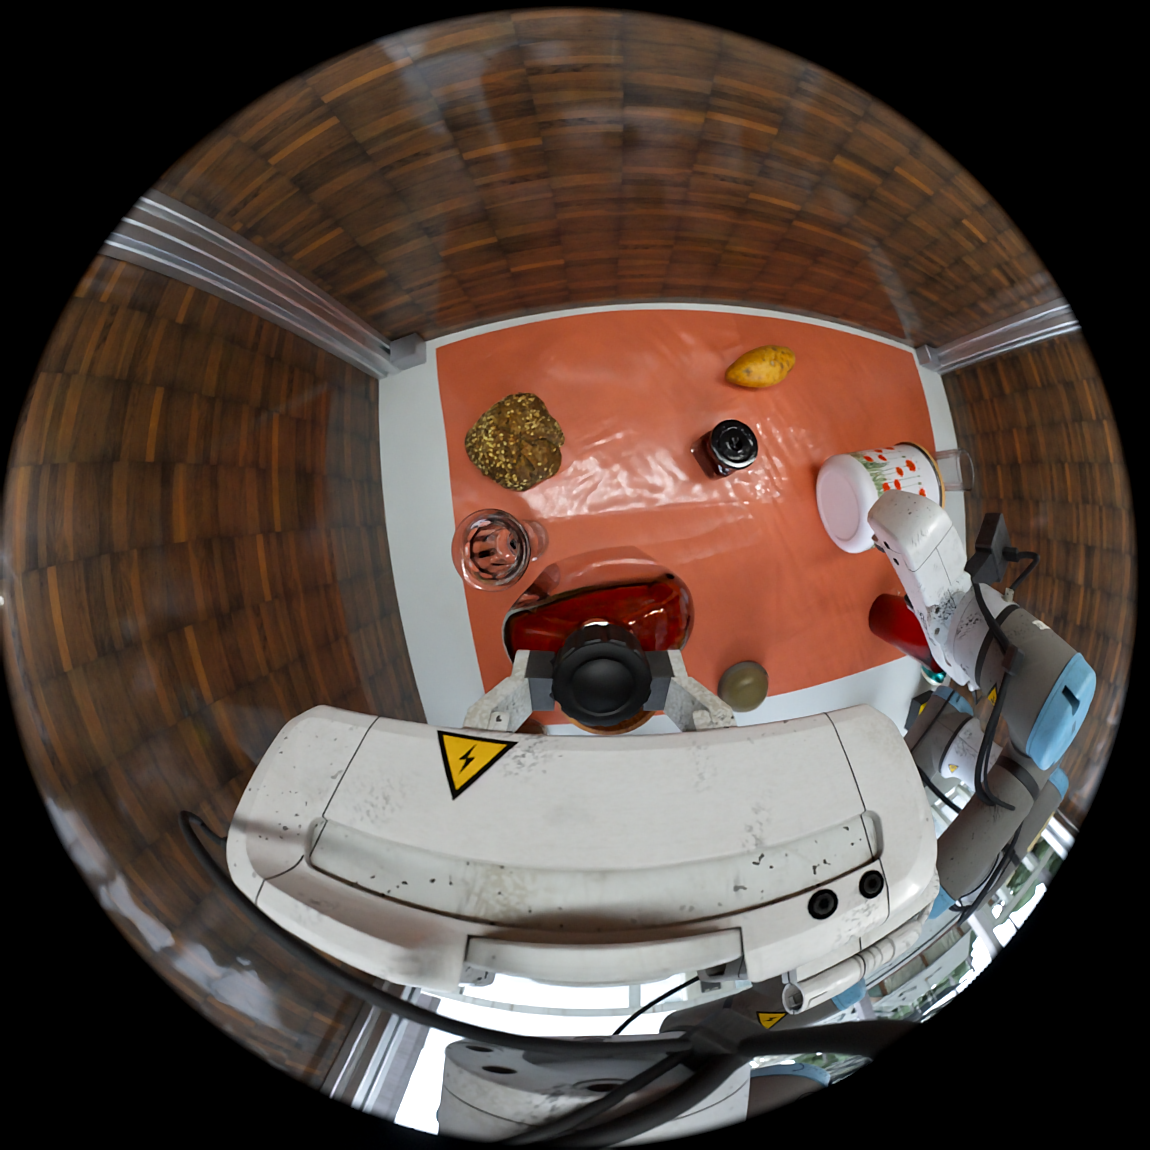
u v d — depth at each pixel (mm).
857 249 163
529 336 395
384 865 55
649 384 394
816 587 411
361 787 70
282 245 129
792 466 391
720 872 54
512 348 399
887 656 413
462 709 479
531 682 123
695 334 376
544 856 60
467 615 457
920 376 331
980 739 175
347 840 58
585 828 66
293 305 190
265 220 88
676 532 419
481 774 78
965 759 183
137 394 75
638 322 381
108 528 73
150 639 108
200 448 153
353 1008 97
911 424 352
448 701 479
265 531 235
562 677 109
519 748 85
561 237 237
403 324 345
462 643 463
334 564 335
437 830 63
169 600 129
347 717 90
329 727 85
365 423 395
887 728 73
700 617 431
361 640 369
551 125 90
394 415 425
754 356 333
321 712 90
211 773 131
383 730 88
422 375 414
